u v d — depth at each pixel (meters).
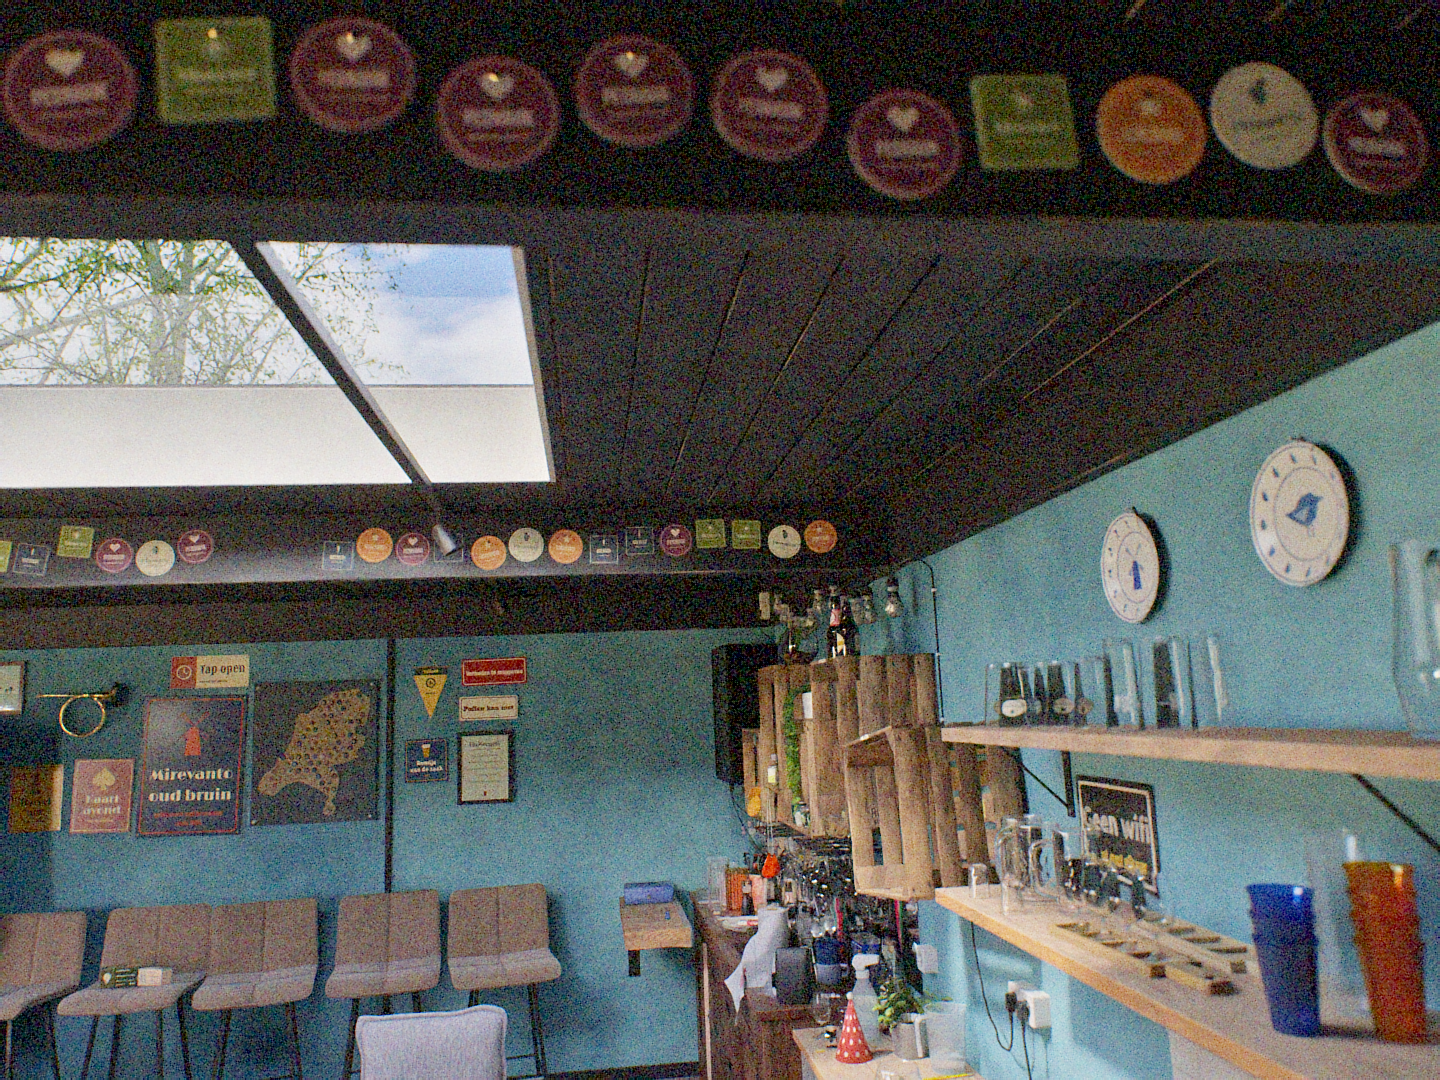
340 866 5.273
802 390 2.129
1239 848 1.660
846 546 3.356
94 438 2.711
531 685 5.535
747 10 0.939
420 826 5.351
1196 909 1.781
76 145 0.842
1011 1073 2.589
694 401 2.175
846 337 1.830
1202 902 1.763
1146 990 1.410
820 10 0.948
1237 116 0.982
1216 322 1.611
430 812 5.368
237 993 4.504
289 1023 4.607
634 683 5.603
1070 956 1.608
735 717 5.157
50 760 5.188
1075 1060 2.242
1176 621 1.825
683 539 3.292
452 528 3.043
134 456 2.716
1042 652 2.366
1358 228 0.985
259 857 5.233
